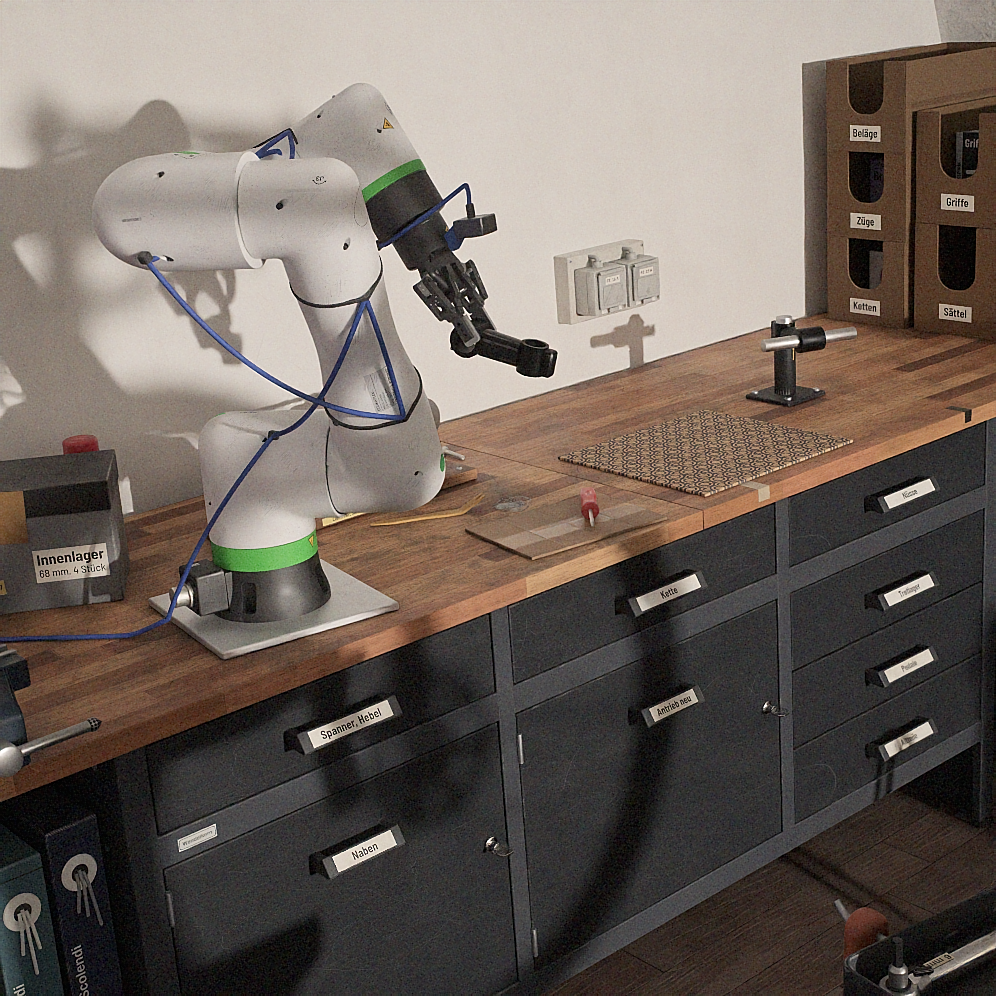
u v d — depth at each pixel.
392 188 2.188
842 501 2.750
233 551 2.145
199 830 2.043
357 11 2.776
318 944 2.202
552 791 2.435
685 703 2.533
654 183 3.293
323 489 2.092
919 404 2.933
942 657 3.029
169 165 1.815
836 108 3.451
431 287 2.182
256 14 2.656
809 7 3.485
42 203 2.487
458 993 2.389
